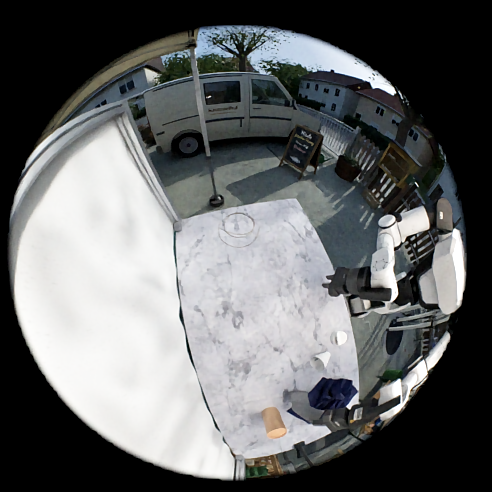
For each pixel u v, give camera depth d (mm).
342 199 1905
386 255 225
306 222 706
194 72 369
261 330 495
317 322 491
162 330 348
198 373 415
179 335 438
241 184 2003
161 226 547
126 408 79
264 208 748
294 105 1631
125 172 285
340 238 1571
